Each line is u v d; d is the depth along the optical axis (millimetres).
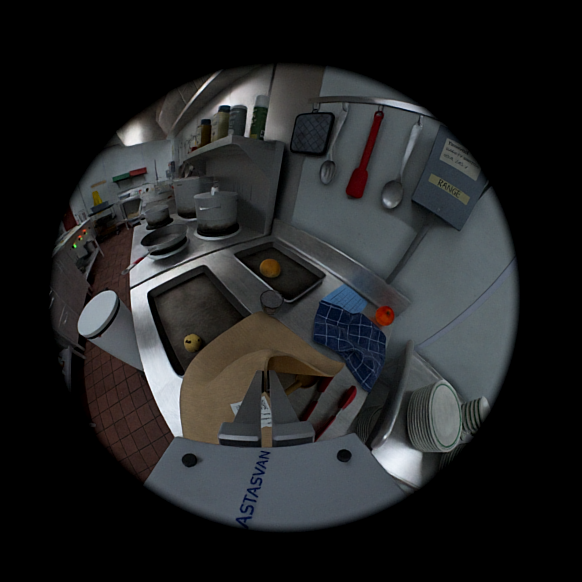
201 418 177
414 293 418
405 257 368
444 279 311
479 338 234
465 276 247
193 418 178
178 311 350
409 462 170
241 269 523
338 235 552
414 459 172
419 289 397
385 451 215
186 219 818
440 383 271
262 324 354
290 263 600
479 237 170
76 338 519
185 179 615
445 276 305
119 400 550
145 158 1873
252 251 608
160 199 1358
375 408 465
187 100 402
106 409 436
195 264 502
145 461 336
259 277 469
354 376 311
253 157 408
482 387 209
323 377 289
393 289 446
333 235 568
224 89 339
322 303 429
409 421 259
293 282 518
